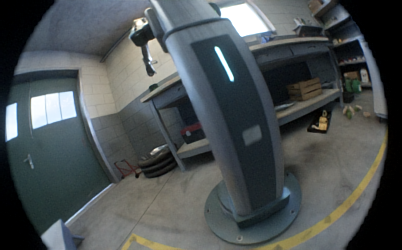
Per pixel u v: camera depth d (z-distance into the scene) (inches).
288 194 10.30
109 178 57.79
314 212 6.99
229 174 10.04
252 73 8.30
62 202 17.78
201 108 9.09
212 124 9.15
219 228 13.83
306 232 5.12
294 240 5.44
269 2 28.67
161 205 27.72
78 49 35.89
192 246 12.44
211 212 18.34
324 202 6.73
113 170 58.29
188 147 43.80
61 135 32.32
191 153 42.55
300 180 15.17
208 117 9.08
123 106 74.76
